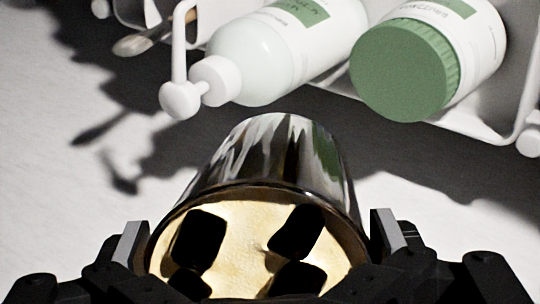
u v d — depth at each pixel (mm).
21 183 707
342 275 263
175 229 260
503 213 688
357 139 791
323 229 258
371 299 195
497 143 615
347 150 772
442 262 235
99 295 220
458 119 642
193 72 570
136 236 257
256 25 580
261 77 576
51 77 894
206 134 792
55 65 921
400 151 774
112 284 221
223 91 562
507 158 768
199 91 557
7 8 1076
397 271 210
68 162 740
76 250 628
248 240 261
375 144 784
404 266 223
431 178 733
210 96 570
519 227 670
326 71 711
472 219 679
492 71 595
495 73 619
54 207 677
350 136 796
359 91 579
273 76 578
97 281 223
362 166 748
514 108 623
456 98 571
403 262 226
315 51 607
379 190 714
